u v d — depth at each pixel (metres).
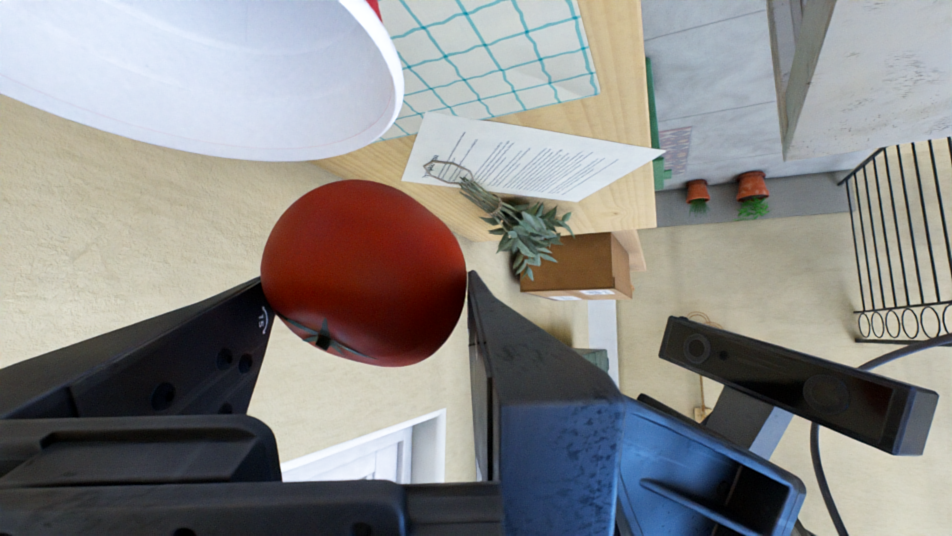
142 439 0.059
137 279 0.260
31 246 0.217
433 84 0.262
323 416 0.394
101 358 0.079
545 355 0.079
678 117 1.919
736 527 0.140
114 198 0.251
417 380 0.545
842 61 0.268
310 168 0.395
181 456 0.055
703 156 2.335
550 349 0.081
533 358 0.078
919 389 0.171
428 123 0.311
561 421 0.065
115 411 0.079
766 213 2.623
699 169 2.521
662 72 1.590
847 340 2.374
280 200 0.362
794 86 0.351
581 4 0.198
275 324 0.350
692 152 2.286
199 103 0.105
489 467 0.077
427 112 0.295
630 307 2.879
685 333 0.264
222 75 0.106
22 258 0.213
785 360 0.211
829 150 0.397
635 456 0.136
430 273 0.116
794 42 0.404
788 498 0.141
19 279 0.212
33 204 0.218
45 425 0.060
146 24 0.098
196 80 0.104
